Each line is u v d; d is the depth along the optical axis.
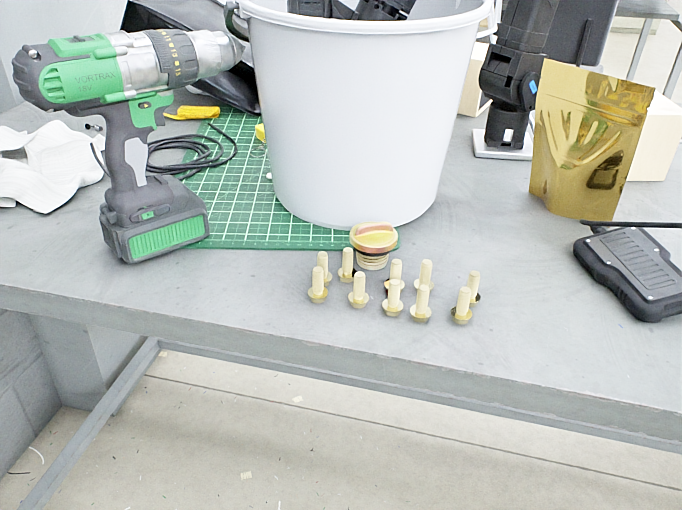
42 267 0.609
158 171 0.792
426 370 0.511
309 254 0.641
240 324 0.542
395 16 0.620
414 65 0.552
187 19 0.912
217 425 1.474
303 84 0.572
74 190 0.721
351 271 0.597
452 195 0.764
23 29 1.002
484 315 0.562
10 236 0.656
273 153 0.672
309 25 0.521
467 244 0.666
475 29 0.591
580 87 0.641
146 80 0.531
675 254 0.660
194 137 0.891
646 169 0.800
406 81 0.560
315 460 1.395
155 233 0.611
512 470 1.388
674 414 0.472
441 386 0.518
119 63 0.510
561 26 2.194
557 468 1.396
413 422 1.496
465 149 0.887
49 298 0.579
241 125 0.936
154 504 1.294
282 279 0.602
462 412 1.528
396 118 0.584
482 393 0.511
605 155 0.650
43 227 0.674
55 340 1.367
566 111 0.667
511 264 0.635
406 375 0.521
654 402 0.477
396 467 1.385
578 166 0.677
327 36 0.530
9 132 0.833
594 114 0.641
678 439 0.486
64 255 0.628
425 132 0.614
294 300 0.574
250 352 0.554
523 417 1.352
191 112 0.954
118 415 1.494
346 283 0.599
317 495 1.320
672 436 0.486
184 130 0.921
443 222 0.706
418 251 0.652
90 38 0.511
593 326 0.553
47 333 1.359
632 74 3.316
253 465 1.380
